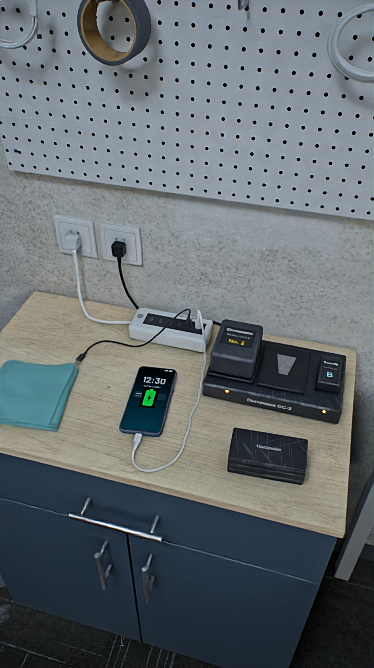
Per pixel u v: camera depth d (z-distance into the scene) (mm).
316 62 771
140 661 1412
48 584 1289
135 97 873
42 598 1363
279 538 876
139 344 1109
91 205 1061
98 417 965
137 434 926
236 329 1000
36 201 1090
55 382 1012
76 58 858
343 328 1091
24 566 1255
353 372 1056
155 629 1293
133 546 1037
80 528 1048
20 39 815
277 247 1010
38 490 992
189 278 1113
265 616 1081
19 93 923
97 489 931
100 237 1106
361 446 1306
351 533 1405
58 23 832
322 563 890
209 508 874
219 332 996
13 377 1022
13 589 1376
